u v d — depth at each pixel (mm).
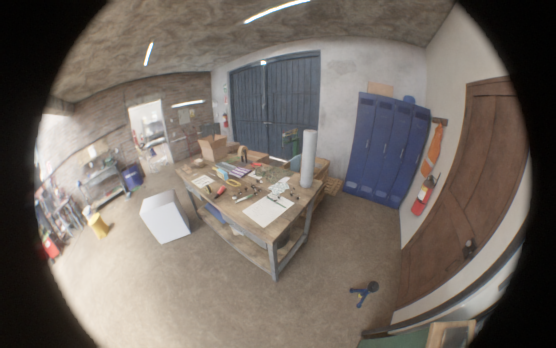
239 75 3368
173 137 3600
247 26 1383
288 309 931
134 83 1822
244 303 962
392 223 1761
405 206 1752
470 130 381
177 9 470
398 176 1793
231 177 1290
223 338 612
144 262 1051
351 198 2380
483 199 234
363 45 1465
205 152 1650
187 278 1077
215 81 3815
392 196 1973
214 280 1132
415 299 530
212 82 3917
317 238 1676
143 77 1961
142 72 1662
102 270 555
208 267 1255
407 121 1401
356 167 2191
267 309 927
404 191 1799
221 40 1723
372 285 821
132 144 2463
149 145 2944
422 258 784
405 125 1444
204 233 1677
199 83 3622
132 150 2507
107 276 551
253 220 830
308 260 1408
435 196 921
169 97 2984
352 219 1931
